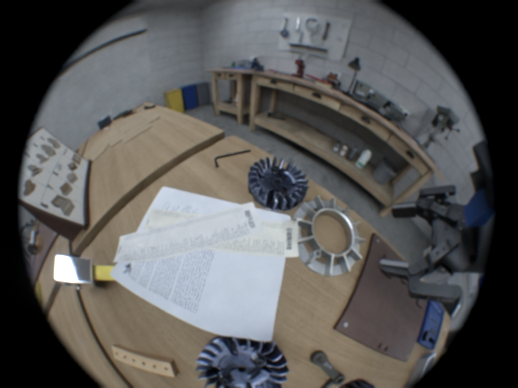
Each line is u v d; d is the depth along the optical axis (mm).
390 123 661
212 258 196
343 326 136
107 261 156
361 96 763
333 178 1487
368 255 204
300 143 1511
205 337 129
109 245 173
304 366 107
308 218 247
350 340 124
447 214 51
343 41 594
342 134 1511
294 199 226
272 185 252
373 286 169
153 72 1376
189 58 1652
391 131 710
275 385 77
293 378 94
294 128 1561
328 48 770
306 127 1630
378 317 134
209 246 204
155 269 172
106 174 273
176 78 1842
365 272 185
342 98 803
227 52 1482
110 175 271
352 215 259
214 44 1414
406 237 1111
